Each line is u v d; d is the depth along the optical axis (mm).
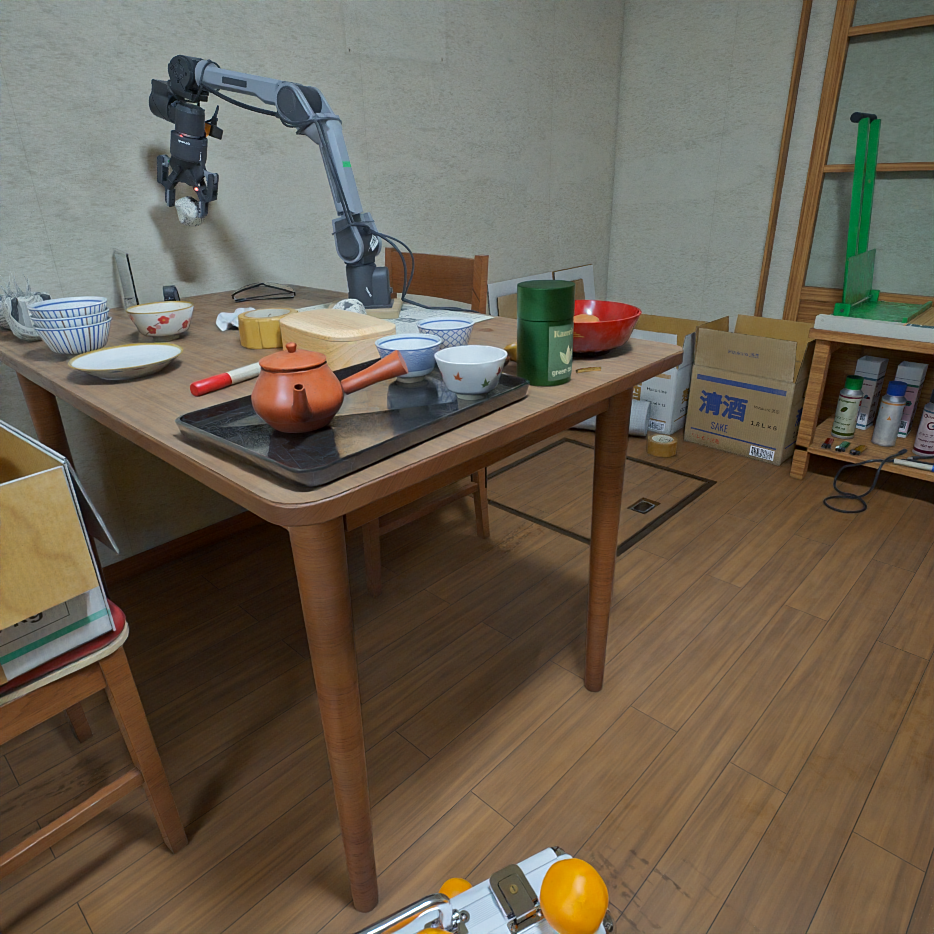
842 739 1226
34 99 1369
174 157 1438
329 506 608
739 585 1683
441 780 1169
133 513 1755
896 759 1182
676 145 2691
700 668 1410
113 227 1538
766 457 2360
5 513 726
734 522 1980
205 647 1520
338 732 808
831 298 2432
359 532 1990
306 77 1778
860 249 2183
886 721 1262
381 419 776
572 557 1827
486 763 1199
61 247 1474
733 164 2563
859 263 2128
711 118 2566
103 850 1064
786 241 2517
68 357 1115
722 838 1053
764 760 1188
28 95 1360
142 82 1502
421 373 894
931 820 1071
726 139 2552
